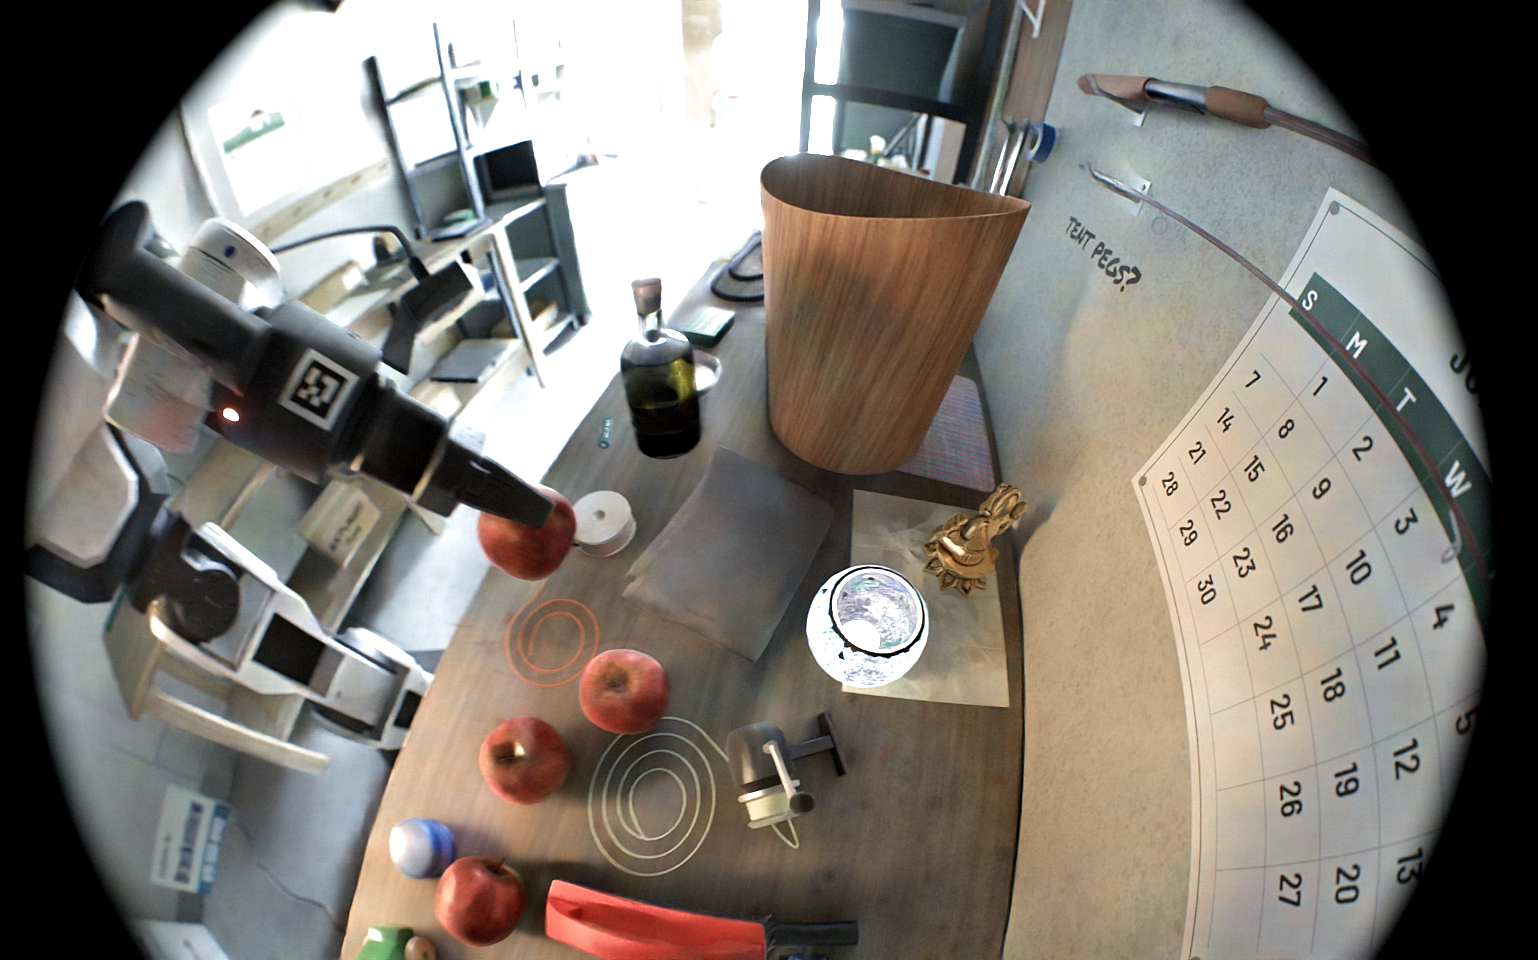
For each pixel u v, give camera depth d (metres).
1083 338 0.352
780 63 2.505
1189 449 0.205
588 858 0.289
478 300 1.332
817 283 0.323
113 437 0.124
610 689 0.304
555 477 0.499
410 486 0.196
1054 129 0.338
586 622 0.402
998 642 0.402
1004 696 0.372
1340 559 0.089
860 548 0.457
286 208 0.694
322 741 1.029
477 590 0.414
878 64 0.696
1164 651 0.209
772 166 0.337
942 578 0.432
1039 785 0.305
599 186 1.845
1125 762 0.216
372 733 0.617
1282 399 0.124
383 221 1.149
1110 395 0.306
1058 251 0.397
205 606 0.284
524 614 0.402
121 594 0.420
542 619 0.399
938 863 0.294
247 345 0.097
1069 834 0.243
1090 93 0.222
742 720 0.360
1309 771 0.083
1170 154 0.171
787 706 0.367
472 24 0.871
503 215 1.473
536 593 0.413
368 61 0.601
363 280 1.044
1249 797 0.111
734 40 2.382
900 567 0.446
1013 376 0.535
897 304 0.312
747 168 3.566
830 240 0.284
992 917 0.264
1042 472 0.428
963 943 0.254
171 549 0.228
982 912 0.267
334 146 0.736
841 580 0.341
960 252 0.267
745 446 0.533
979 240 0.259
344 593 1.136
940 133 1.202
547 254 1.952
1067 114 0.316
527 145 1.418
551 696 0.361
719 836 0.307
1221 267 0.156
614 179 1.940
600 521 0.433
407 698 0.714
